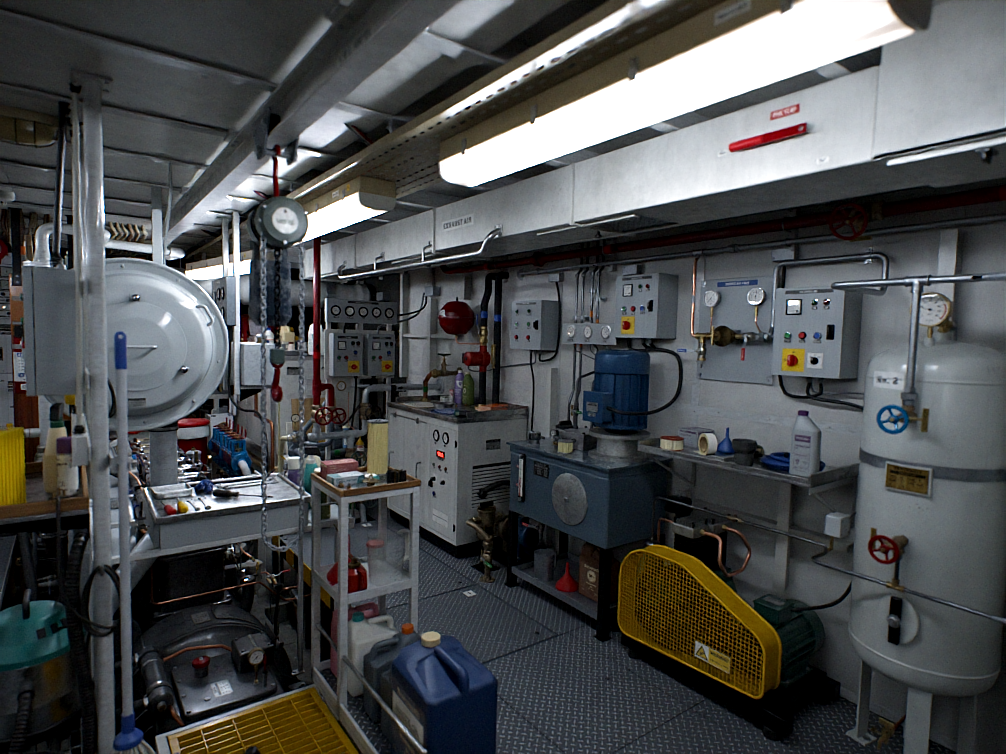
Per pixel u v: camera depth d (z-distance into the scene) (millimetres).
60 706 1916
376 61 1160
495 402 3989
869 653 1840
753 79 1074
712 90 1126
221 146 2127
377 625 2231
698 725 2108
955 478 1662
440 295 4717
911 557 1731
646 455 2589
